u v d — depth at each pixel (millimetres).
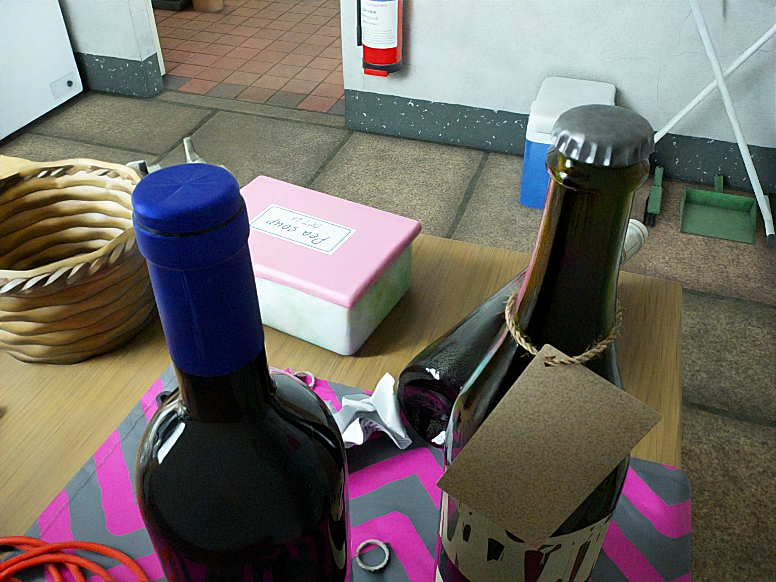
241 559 223
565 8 2356
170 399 237
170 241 172
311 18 4025
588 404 255
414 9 2524
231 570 227
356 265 534
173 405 231
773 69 2268
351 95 2819
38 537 433
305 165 2670
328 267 532
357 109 2848
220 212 173
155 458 225
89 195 613
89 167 603
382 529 437
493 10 2437
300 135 2867
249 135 2867
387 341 573
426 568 417
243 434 219
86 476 468
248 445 218
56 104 2981
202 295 184
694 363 1839
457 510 315
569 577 318
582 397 255
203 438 218
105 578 406
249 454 218
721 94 2141
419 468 473
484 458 275
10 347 541
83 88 3246
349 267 532
